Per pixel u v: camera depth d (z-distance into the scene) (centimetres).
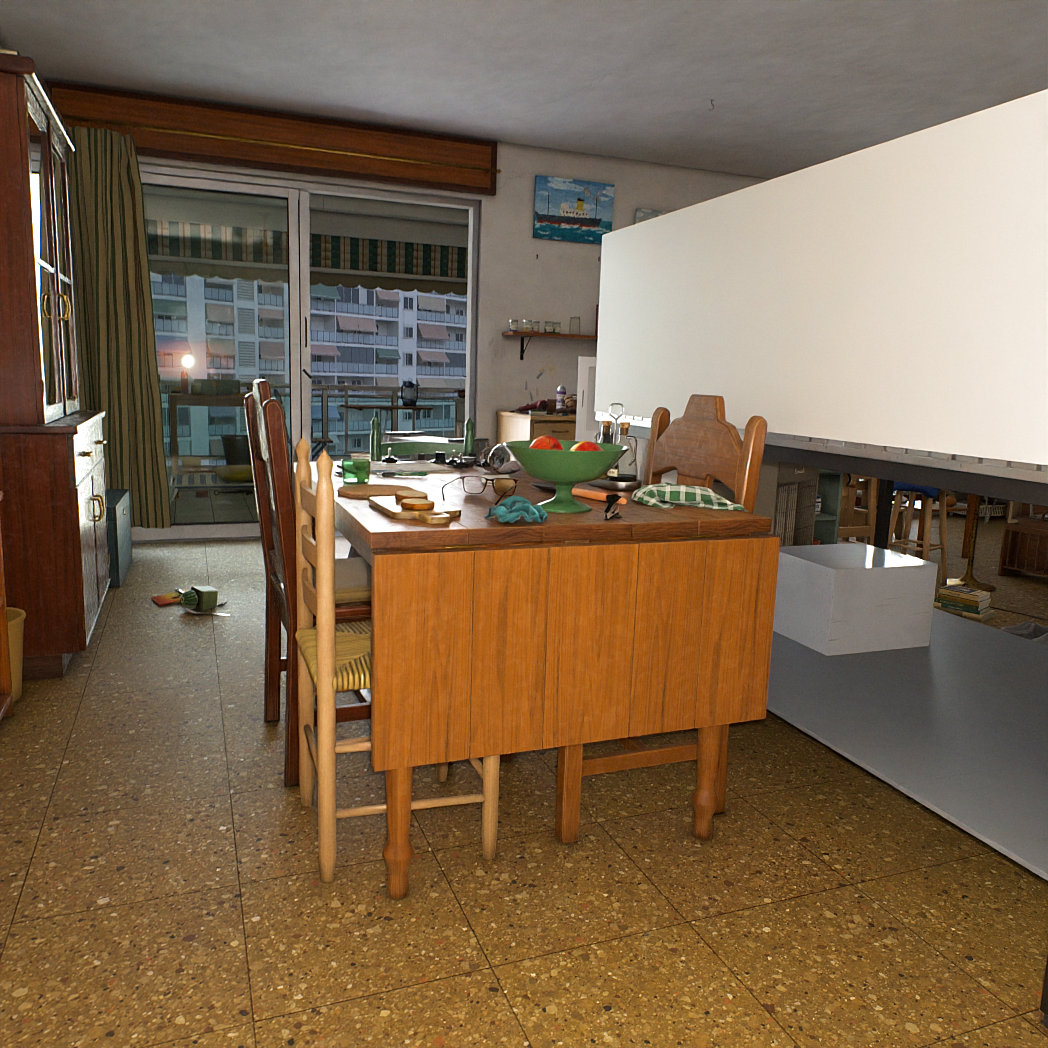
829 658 258.0
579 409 410.4
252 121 481.3
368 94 453.1
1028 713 219.1
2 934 157.2
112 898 168.9
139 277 467.0
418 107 472.4
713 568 175.9
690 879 181.9
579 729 170.7
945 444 157.0
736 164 572.5
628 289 272.4
